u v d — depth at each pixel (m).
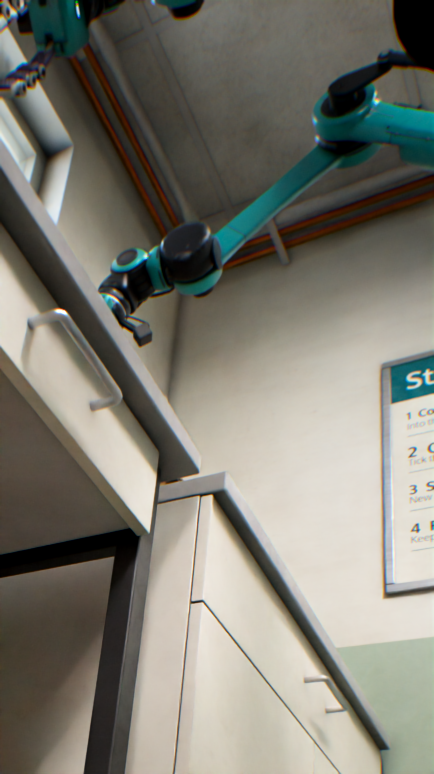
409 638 2.053
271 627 1.355
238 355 2.767
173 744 1.045
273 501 2.435
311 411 2.514
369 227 2.736
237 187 2.769
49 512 1.073
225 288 2.944
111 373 1.022
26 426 0.936
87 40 1.048
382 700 2.016
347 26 2.321
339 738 1.635
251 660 1.258
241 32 2.368
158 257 1.392
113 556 1.131
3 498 1.059
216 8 2.324
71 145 2.454
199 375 2.814
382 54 1.315
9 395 0.897
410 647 2.040
